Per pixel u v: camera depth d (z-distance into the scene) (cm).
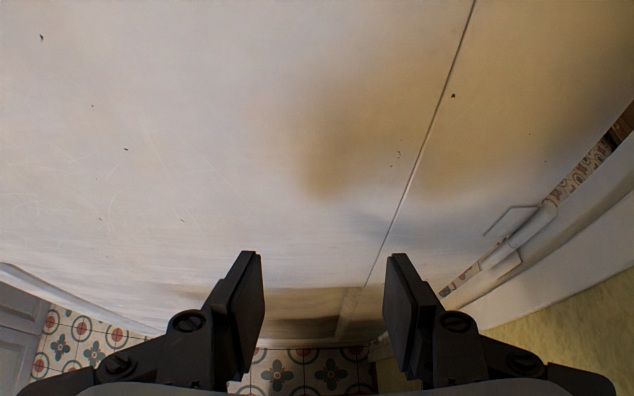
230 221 17.6
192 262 23.2
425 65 9.9
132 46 7.7
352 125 12.0
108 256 21.9
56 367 73.6
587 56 9.4
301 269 25.5
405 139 13.0
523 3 7.8
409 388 51.6
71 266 24.4
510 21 8.4
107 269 24.9
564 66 9.9
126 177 13.2
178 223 17.5
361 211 17.8
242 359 7.8
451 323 7.5
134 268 24.4
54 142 10.3
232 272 9.0
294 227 18.8
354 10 8.1
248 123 11.3
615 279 13.3
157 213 16.3
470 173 15.5
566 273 16.6
